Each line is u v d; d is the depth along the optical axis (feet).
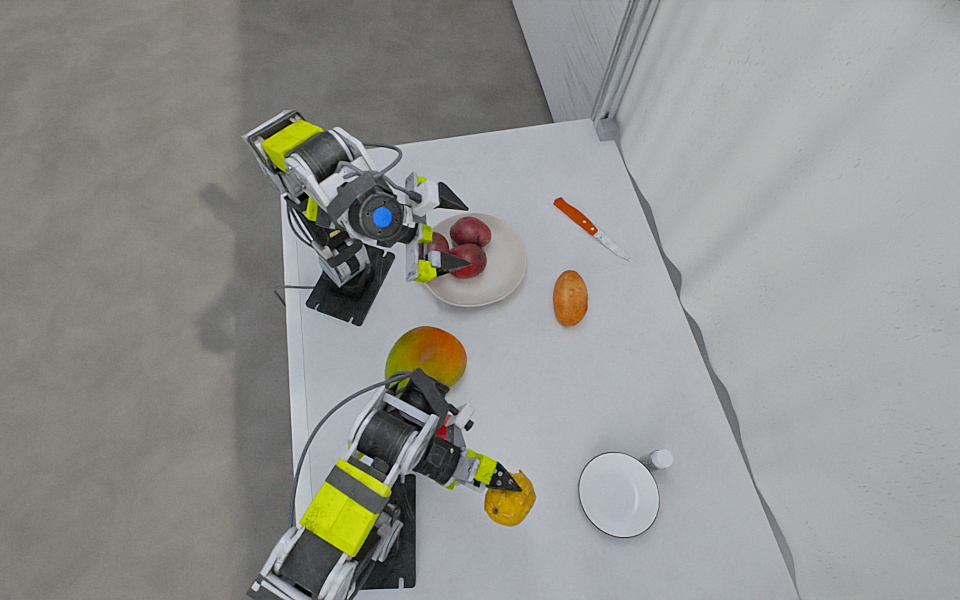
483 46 8.018
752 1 2.425
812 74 2.157
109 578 4.935
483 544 2.861
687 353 3.335
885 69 1.861
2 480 5.304
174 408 5.622
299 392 3.226
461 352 3.035
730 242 2.883
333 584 1.656
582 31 5.857
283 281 6.279
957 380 1.782
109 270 6.335
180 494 5.253
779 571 2.813
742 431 3.102
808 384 2.516
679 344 3.360
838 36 2.006
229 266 6.363
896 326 1.992
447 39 8.081
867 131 1.935
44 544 5.056
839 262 2.197
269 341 5.952
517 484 2.216
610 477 2.988
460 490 2.978
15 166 7.004
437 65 7.839
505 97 7.567
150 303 6.149
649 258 3.630
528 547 2.856
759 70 2.480
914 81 1.736
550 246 3.667
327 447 3.077
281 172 2.521
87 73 7.746
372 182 1.919
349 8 8.381
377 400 2.005
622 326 3.412
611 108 3.937
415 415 2.034
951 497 1.863
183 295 6.195
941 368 1.839
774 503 2.889
